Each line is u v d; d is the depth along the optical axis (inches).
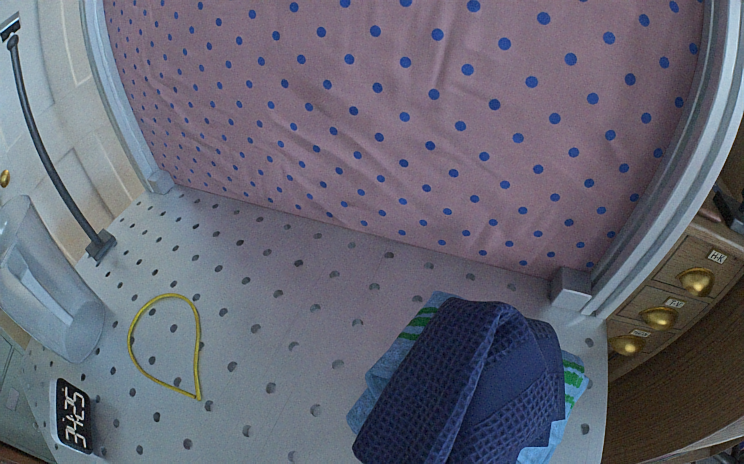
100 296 12.64
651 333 16.27
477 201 11.73
